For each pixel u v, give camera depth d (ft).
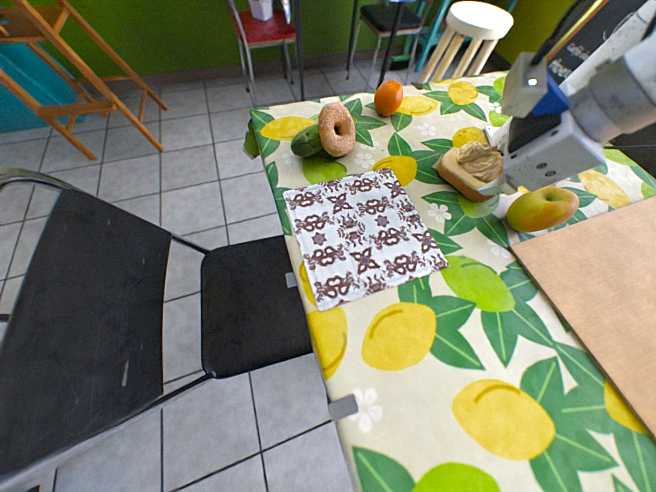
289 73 5.307
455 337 0.772
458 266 0.895
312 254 0.880
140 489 2.237
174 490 2.246
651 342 0.785
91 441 0.736
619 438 0.666
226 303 1.686
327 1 4.821
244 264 1.833
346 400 0.669
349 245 0.906
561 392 0.713
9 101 3.847
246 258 1.860
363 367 0.715
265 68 5.629
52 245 0.743
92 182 3.901
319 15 5.001
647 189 1.150
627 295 0.861
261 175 4.177
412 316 0.796
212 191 3.950
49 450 0.595
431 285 0.853
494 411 0.680
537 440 0.654
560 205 0.790
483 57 3.468
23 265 3.185
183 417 2.510
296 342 1.594
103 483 2.242
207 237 3.538
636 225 1.021
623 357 0.758
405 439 0.639
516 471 0.620
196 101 5.066
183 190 3.926
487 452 0.635
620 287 0.875
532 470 0.622
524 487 0.606
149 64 4.835
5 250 3.270
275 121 1.238
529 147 0.715
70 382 0.684
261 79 5.597
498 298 0.843
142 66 4.829
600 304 0.839
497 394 0.701
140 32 4.342
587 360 0.760
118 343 0.866
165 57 4.813
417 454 0.625
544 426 0.670
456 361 0.738
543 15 5.184
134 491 2.228
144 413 0.938
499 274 0.889
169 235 1.303
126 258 1.000
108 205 0.958
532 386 0.716
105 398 0.758
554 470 0.625
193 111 4.903
